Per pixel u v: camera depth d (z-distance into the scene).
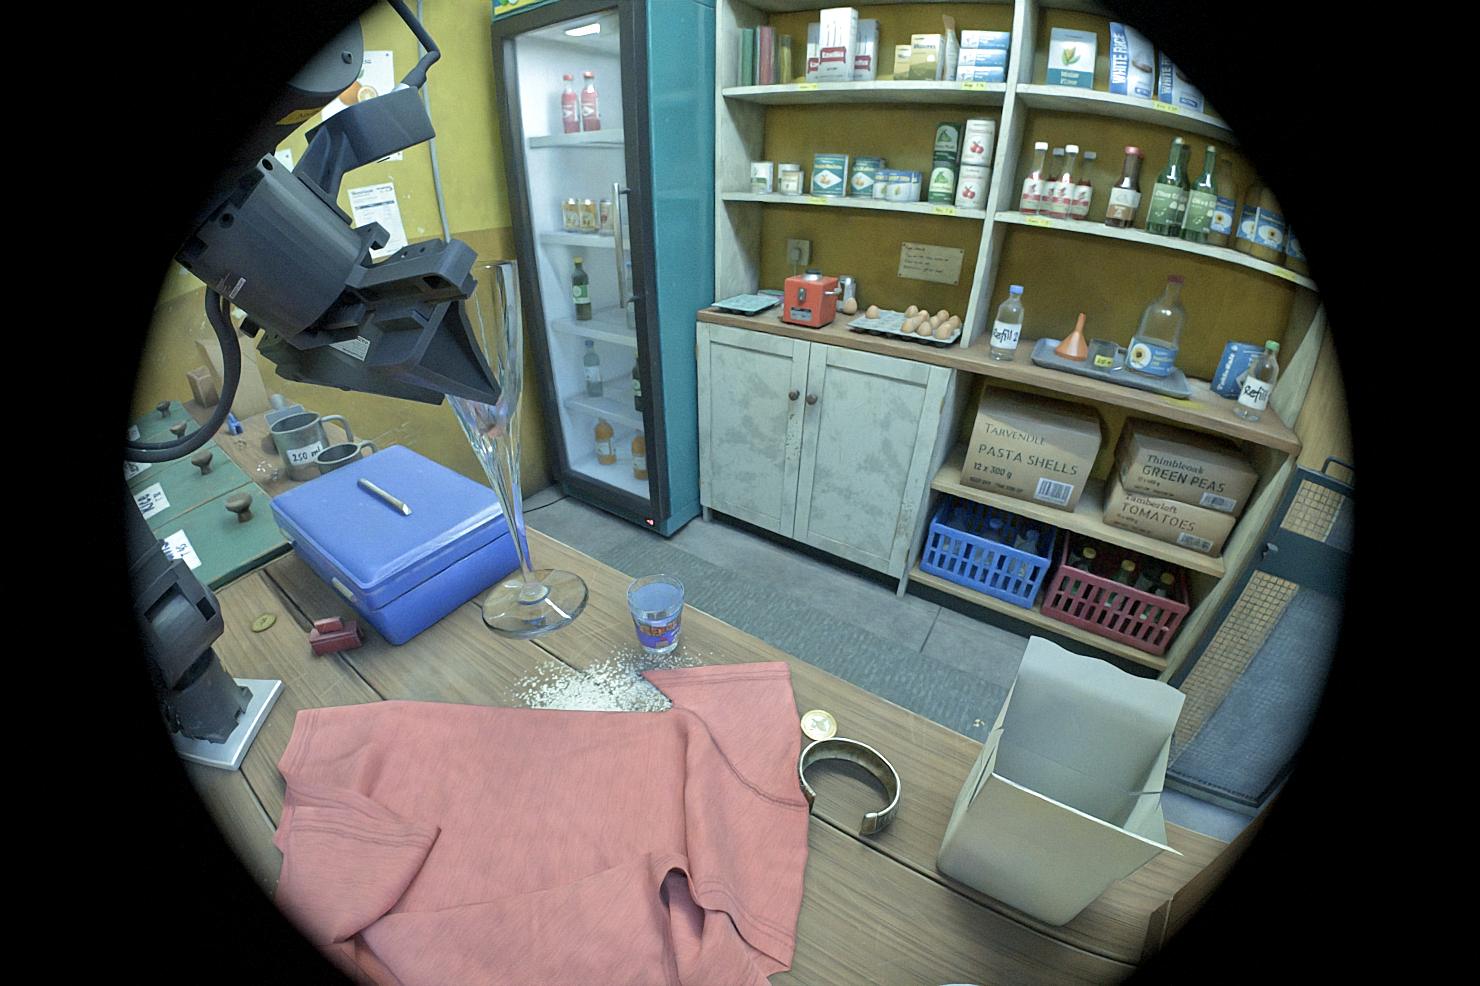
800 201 1.529
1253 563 0.888
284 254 0.178
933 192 1.463
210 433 0.230
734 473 2.002
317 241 0.187
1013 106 1.144
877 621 1.756
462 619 0.498
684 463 2.023
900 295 1.753
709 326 1.762
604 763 0.377
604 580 0.552
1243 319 1.248
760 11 1.504
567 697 0.428
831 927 0.290
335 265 0.196
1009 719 0.310
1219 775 1.128
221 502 0.633
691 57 1.399
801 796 0.344
